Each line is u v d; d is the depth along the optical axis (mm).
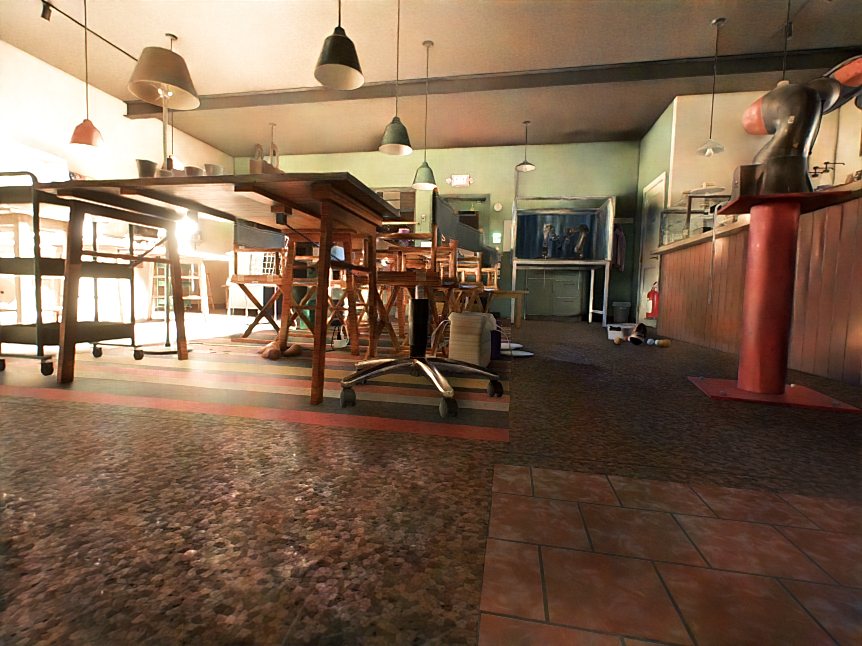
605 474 876
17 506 685
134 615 464
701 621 476
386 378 1815
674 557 595
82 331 1805
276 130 6891
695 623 473
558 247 6017
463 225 2727
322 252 1372
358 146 7537
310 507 709
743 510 736
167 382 1620
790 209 1598
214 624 455
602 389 1713
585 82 4805
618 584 535
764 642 449
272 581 525
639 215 6782
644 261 6438
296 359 2259
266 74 5117
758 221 1658
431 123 6443
